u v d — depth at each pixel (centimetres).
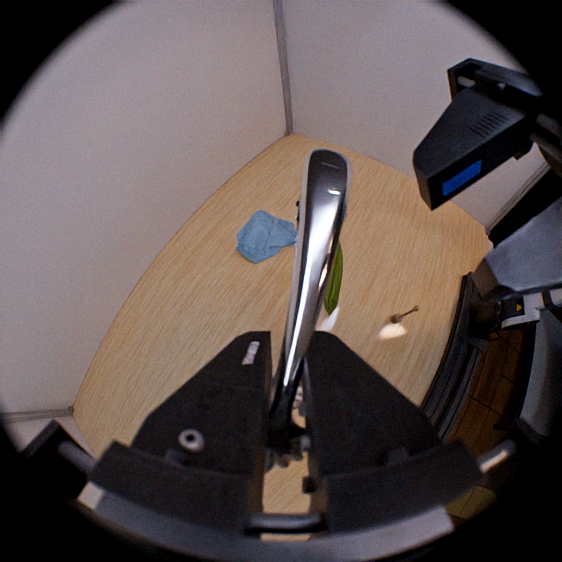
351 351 7.6
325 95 51.1
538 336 69.2
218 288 48.1
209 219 57.3
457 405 27.0
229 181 63.6
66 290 29.3
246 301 46.2
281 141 71.9
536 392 52.7
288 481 27.8
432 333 38.3
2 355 14.0
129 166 32.5
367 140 58.7
